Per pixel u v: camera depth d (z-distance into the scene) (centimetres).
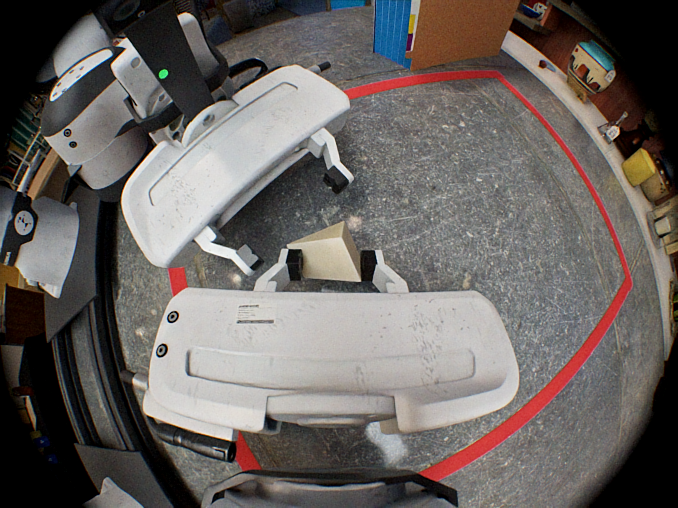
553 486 11.0
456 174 23.2
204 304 11.0
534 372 17.1
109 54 6.8
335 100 14.7
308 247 15.5
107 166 13.6
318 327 10.4
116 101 10.0
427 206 22.4
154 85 8.9
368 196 23.2
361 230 22.3
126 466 12.4
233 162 13.4
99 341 17.5
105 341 18.5
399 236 21.9
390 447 16.9
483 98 26.7
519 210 21.6
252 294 11.7
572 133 24.7
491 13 18.4
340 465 16.7
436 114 25.8
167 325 9.7
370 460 16.7
